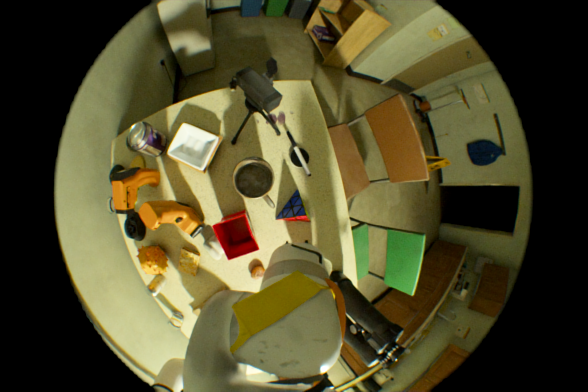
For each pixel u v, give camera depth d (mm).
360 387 354
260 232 367
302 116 392
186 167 307
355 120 677
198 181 318
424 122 1911
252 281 361
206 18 330
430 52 543
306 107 395
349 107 1315
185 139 282
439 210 2123
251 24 943
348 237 446
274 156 372
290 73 1123
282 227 383
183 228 262
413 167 500
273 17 1010
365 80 1410
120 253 204
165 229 289
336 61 1154
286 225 386
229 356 52
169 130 283
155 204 177
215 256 303
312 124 401
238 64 972
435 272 1321
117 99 181
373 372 487
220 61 915
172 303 278
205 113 313
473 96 663
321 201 414
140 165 251
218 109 323
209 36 518
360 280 1421
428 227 1935
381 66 1081
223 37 874
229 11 798
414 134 431
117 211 136
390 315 1119
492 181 798
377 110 526
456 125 1309
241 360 52
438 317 806
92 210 121
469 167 1287
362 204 1368
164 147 262
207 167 292
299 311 79
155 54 321
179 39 389
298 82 385
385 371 456
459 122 1218
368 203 1393
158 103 539
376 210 1434
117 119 217
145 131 175
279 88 369
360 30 636
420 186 1761
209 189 327
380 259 1503
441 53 455
